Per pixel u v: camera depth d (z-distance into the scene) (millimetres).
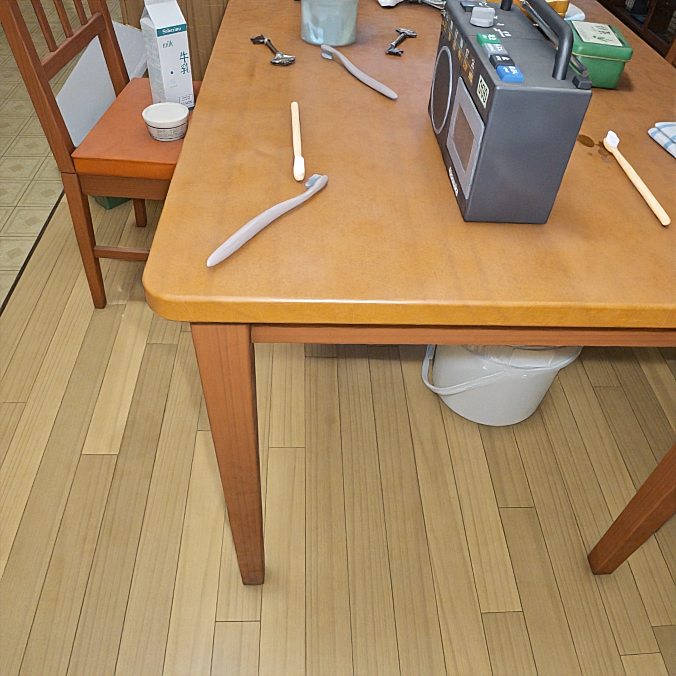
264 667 916
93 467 1147
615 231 583
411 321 506
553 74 496
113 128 1228
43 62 1068
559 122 499
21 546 1025
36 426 1205
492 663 939
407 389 1336
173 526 1073
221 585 1003
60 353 1348
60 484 1116
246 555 915
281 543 1063
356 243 542
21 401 1246
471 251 544
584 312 507
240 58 838
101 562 1016
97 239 1653
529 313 505
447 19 631
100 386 1288
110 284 1523
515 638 968
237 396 622
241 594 995
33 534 1043
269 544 1061
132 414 1242
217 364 584
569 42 478
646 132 752
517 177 537
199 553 1040
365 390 1326
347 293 492
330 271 511
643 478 1203
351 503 1128
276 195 590
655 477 862
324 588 1011
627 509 938
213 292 484
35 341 1369
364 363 1383
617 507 1152
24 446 1169
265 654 930
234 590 998
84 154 1147
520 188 545
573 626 986
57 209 1744
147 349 1373
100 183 1202
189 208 566
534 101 485
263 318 496
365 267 518
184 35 1189
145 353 1364
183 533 1065
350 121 715
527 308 501
